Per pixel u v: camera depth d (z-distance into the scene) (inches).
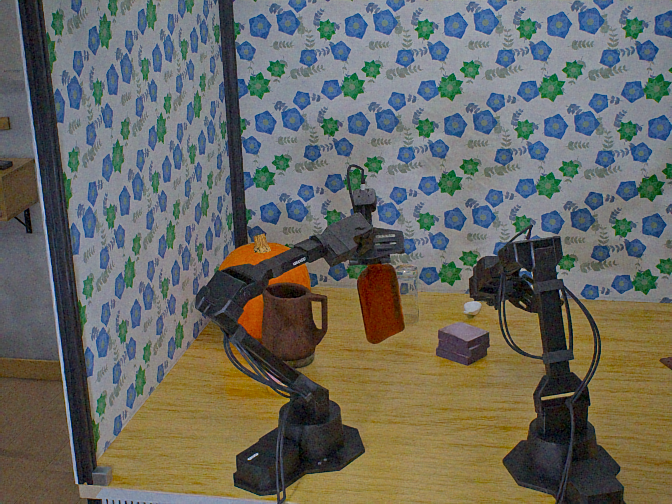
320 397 86.17
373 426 92.59
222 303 79.15
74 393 83.24
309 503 81.91
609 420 92.23
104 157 87.94
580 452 82.52
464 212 116.74
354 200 90.62
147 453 89.67
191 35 106.31
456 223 117.31
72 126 82.23
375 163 117.01
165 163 100.90
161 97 99.34
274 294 104.58
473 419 93.15
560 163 112.94
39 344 166.96
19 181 153.40
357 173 117.78
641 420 92.06
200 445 90.59
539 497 81.65
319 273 122.48
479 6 109.53
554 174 113.43
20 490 138.79
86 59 84.12
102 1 86.53
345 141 116.90
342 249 84.35
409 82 113.44
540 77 110.54
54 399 162.05
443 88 112.91
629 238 113.99
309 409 87.25
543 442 82.89
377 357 105.26
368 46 113.11
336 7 112.49
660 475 83.98
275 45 115.09
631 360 102.82
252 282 80.54
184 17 104.28
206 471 86.70
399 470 85.85
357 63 113.91
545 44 109.40
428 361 104.05
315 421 86.85
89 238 85.81
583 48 108.78
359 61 113.80
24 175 154.73
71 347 81.65
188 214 107.37
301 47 114.59
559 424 83.51
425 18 111.00
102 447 89.76
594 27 107.92
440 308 116.05
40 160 77.18
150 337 98.97
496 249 117.33
